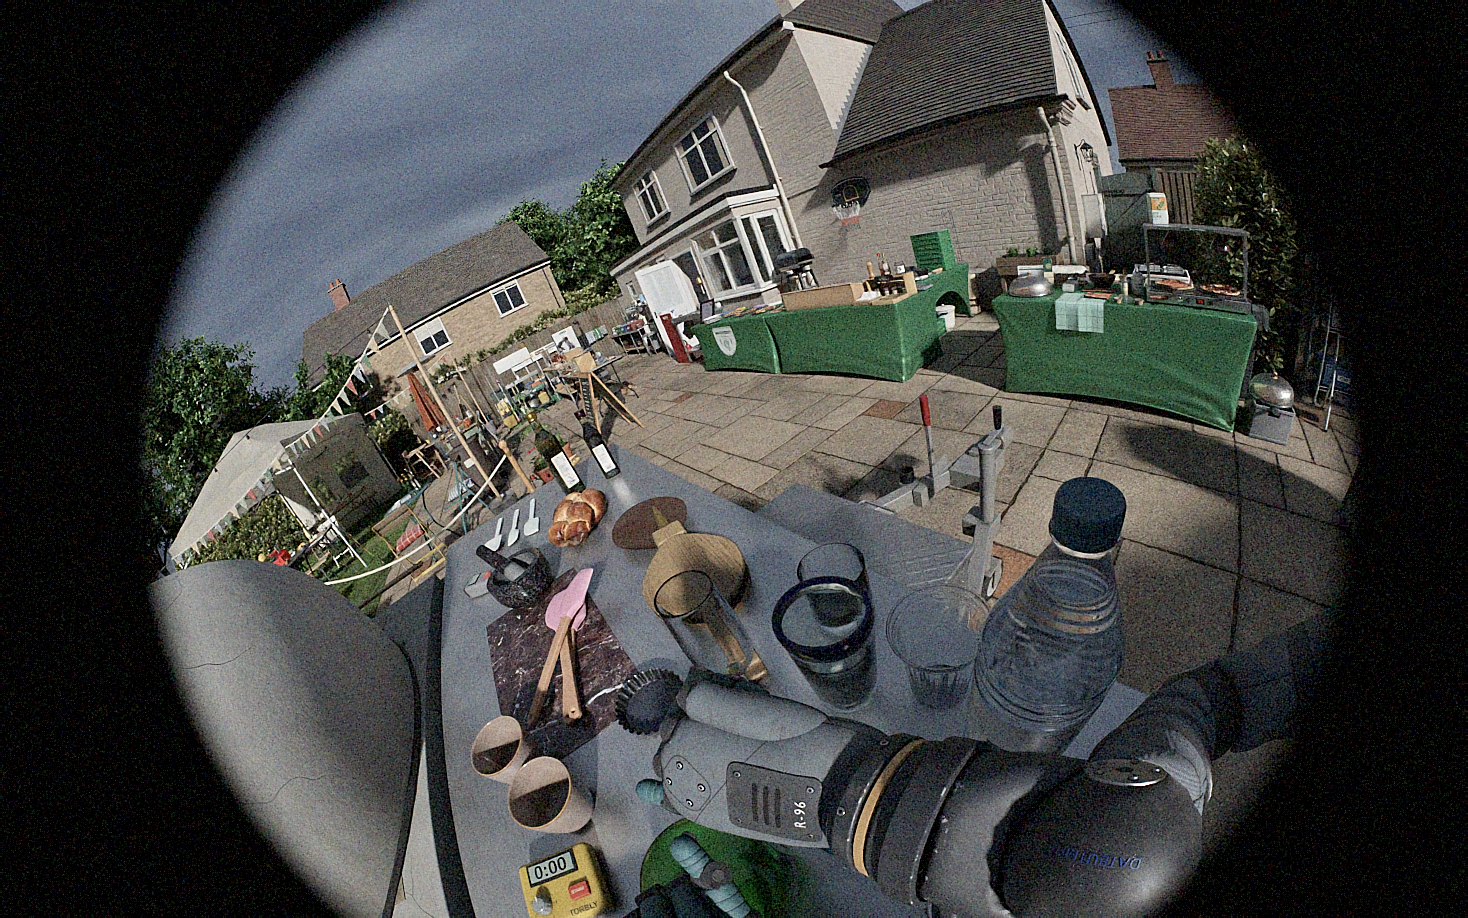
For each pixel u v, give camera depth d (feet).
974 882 0.234
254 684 0.813
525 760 1.223
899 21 13.698
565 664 1.770
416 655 2.273
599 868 0.912
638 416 17.571
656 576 2.079
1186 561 3.654
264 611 1.135
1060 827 0.203
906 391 10.999
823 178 17.739
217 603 0.902
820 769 0.411
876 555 3.152
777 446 10.616
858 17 13.683
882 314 10.858
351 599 11.833
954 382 10.532
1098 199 10.047
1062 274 7.852
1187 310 4.682
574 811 1.014
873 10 14.027
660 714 1.478
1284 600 2.291
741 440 11.684
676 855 0.494
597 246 39.107
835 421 10.784
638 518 2.766
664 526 2.516
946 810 0.285
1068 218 10.479
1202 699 0.419
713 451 11.664
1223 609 2.853
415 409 28.461
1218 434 4.937
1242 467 4.104
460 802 1.211
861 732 0.441
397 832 1.004
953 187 13.468
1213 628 2.785
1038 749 0.579
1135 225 11.525
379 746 1.260
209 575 1.009
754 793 0.426
